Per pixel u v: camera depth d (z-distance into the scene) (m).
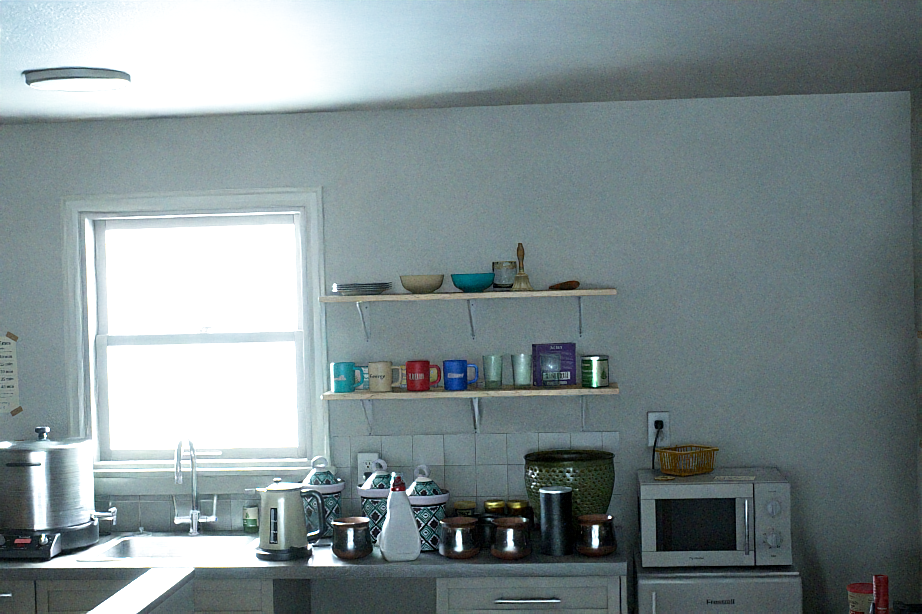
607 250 4.929
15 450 4.664
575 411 4.952
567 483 4.576
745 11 3.224
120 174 5.066
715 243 4.898
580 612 4.387
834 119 4.854
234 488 5.048
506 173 4.952
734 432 4.908
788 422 4.892
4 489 4.693
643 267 4.920
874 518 4.876
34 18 3.065
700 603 4.395
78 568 4.476
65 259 5.073
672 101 4.898
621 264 4.926
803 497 4.894
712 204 4.895
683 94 4.767
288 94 4.485
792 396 4.889
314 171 5.008
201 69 3.893
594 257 4.934
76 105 4.604
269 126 5.017
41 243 5.097
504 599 4.414
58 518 4.690
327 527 4.853
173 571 3.435
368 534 4.519
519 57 3.838
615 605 4.377
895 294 4.851
